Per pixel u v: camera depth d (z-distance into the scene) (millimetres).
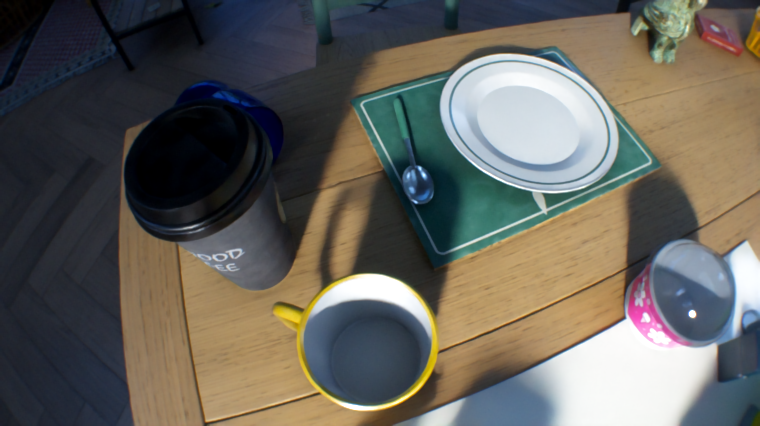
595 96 415
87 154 1372
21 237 1172
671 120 433
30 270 1104
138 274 333
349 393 280
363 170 390
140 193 195
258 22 1764
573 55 488
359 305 280
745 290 314
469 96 417
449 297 326
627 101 446
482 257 344
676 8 418
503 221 355
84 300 1061
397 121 415
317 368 234
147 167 208
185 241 204
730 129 430
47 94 1599
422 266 340
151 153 213
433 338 219
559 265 339
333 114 429
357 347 298
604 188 373
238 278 291
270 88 453
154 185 202
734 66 507
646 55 498
